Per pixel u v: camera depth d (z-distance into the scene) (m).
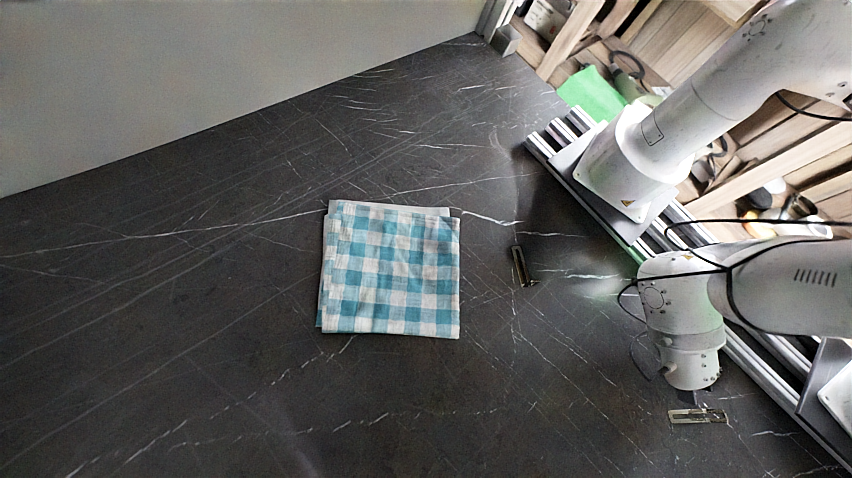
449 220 0.481
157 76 0.370
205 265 0.390
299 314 0.394
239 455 0.329
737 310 0.331
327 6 0.436
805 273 0.290
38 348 0.327
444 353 0.416
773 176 1.294
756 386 0.509
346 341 0.395
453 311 0.423
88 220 0.380
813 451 0.487
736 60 0.378
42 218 0.371
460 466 0.371
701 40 1.729
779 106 1.662
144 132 0.408
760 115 1.722
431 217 0.480
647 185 0.499
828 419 0.483
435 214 0.488
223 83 0.425
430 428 0.379
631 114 0.537
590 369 0.455
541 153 0.576
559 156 0.568
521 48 1.743
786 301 0.300
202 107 0.431
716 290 0.350
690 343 0.410
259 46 0.418
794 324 0.304
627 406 0.446
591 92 1.620
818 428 0.473
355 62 0.545
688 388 0.427
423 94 0.586
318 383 0.370
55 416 0.311
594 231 0.555
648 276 0.430
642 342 0.492
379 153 0.513
